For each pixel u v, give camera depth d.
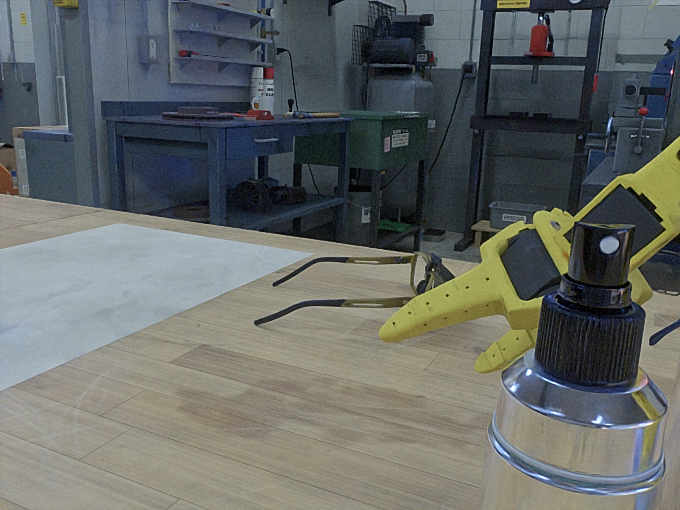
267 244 0.839
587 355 0.168
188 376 0.446
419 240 4.172
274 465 0.344
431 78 4.654
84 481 0.324
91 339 0.505
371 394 0.429
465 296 0.291
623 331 0.166
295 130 2.752
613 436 0.162
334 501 0.315
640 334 0.170
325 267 0.738
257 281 0.674
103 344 0.496
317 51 3.988
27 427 0.373
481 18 4.409
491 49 4.171
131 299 0.603
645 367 0.489
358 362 0.479
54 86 6.623
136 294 0.618
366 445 0.366
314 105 4.051
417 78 4.262
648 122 1.995
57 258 0.735
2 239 0.816
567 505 0.167
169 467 0.339
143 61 2.631
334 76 4.243
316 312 0.585
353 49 4.238
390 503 0.315
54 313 0.559
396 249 4.220
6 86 6.653
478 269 0.296
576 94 4.245
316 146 3.493
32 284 0.637
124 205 2.564
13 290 0.617
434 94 4.669
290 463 0.346
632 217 0.247
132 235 0.862
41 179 2.958
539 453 0.171
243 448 0.359
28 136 2.935
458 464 0.351
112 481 0.325
